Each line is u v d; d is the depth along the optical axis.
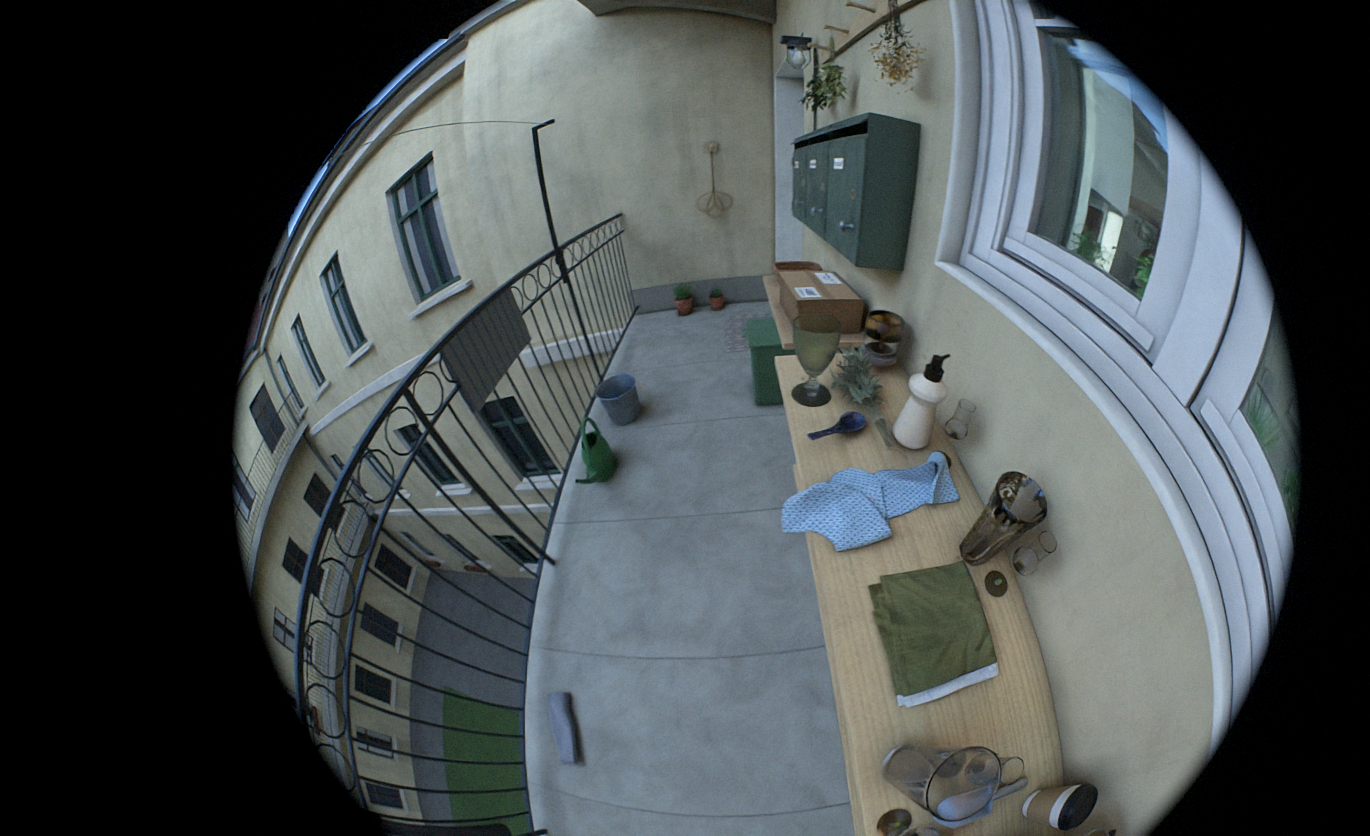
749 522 1.436
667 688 0.975
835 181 0.620
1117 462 0.219
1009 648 0.326
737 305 2.920
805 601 1.201
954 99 0.253
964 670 0.307
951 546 0.439
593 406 1.991
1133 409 0.214
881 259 0.621
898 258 0.619
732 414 1.894
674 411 1.924
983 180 0.350
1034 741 0.226
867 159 0.447
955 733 0.266
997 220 0.370
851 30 0.317
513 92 0.840
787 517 0.482
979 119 0.267
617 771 0.736
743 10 0.661
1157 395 0.178
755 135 1.774
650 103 1.408
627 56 0.967
